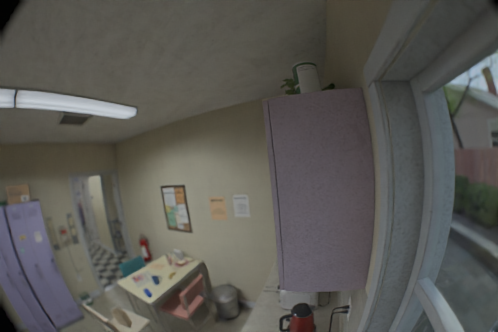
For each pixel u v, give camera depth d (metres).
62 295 0.874
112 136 2.147
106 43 0.501
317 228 0.518
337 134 0.485
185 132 2.095
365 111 0.452
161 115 1.803
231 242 1.988
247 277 1.959
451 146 0.255
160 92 1.238
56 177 1.485
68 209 1.636
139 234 2.582
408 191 0.306
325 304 0.963
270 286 1.292
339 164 0.488
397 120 0.306
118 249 3.364
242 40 0.792
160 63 0.849
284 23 0.668
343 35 0.468
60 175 1.560
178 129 2.130
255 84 1.401
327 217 0.507
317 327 0.766
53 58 0.343
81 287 1.434
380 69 0.267
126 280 1.455
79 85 0.698
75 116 1.033
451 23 0.069
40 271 0.698
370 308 0.339
